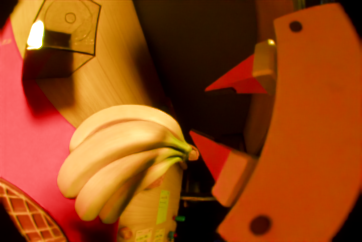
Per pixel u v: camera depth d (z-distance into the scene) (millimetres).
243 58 351
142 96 319
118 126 98
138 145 103
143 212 240
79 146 78
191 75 443
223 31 297
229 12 243
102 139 86
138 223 204
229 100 503
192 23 295
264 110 343
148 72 359
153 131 115
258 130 405
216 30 300
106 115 123
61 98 98
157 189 346
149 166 127
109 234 111
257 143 413
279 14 119
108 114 124
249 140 519
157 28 318
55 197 58
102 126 119
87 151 78
